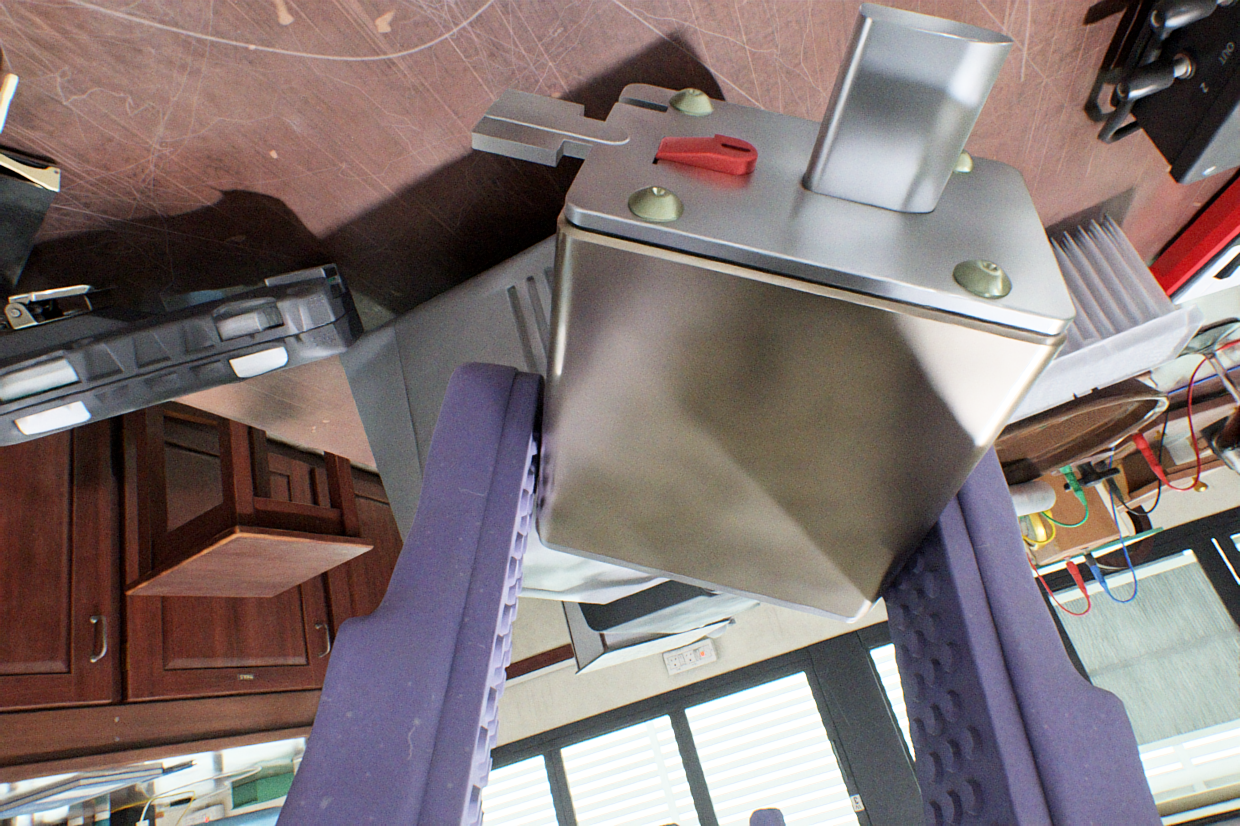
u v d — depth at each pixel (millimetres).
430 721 62
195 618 1722
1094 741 68
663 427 76
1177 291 581
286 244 309
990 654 73
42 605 1421
